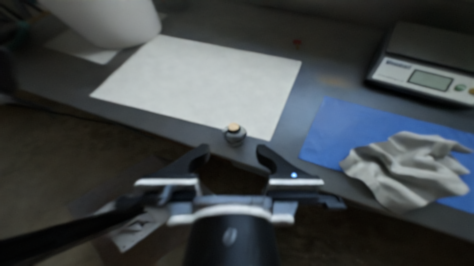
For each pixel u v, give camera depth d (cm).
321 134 32.0
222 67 39.8
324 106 34.8
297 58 41.3
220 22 47.7
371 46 43.3
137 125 32.9
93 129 129.2
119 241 57.9
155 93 36.3
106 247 57.9
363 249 95.4
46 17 48.7
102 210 62.2
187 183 11.8
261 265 7.5
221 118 33.6
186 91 36.6
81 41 43.9
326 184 28.0
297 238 97.7
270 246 8.6
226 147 30.9
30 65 40.1
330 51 42.4
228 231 8.3
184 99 35.6
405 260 93.2
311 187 12.7
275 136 31.9
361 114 33.9
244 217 9.3
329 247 95.8
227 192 108.9
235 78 38.3
